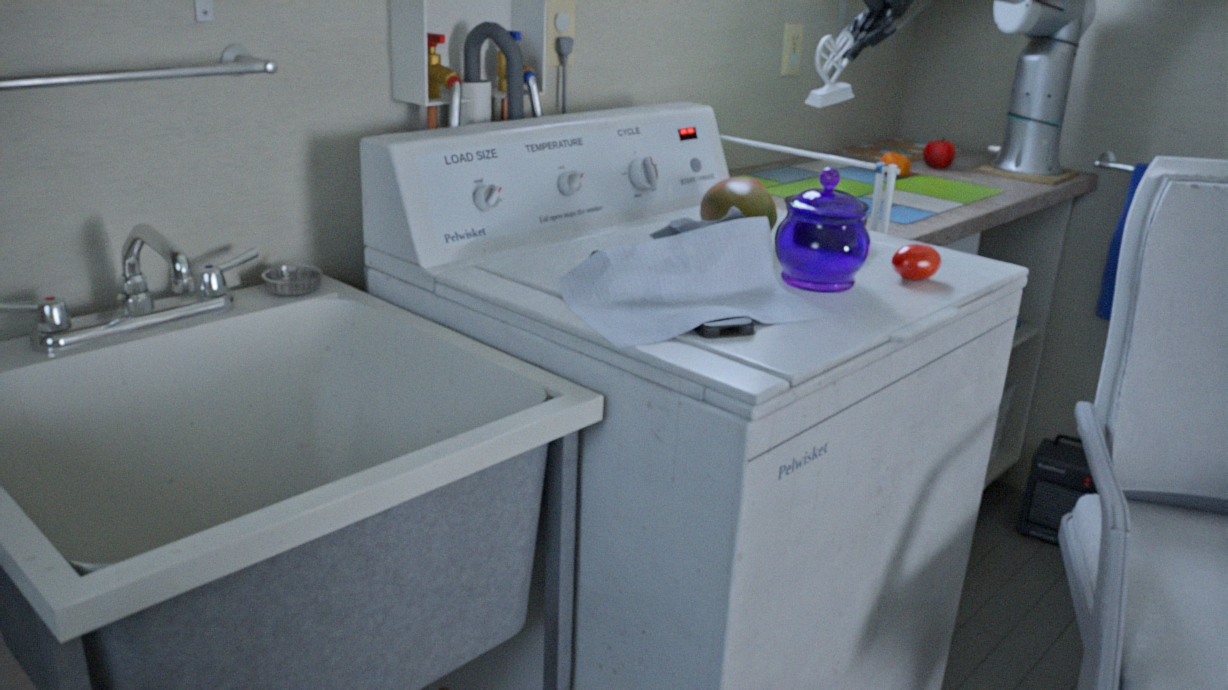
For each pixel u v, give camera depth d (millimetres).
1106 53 2330
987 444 1550
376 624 1008
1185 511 1532
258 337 1328
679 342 1115
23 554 779
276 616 907
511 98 1561
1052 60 2202
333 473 1457
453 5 1556
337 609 961
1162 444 1463
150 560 782
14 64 1134
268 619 901
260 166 1399
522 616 1195
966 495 1544
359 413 1420
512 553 1133
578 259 1390
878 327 1184
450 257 1360
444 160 1369
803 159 2377
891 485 1310
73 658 775
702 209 1467
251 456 1360
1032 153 2275
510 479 1086
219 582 847
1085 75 2374
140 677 824
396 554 995
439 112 1599
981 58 2538
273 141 1403
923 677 1647
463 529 1057
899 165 2200
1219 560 1391
